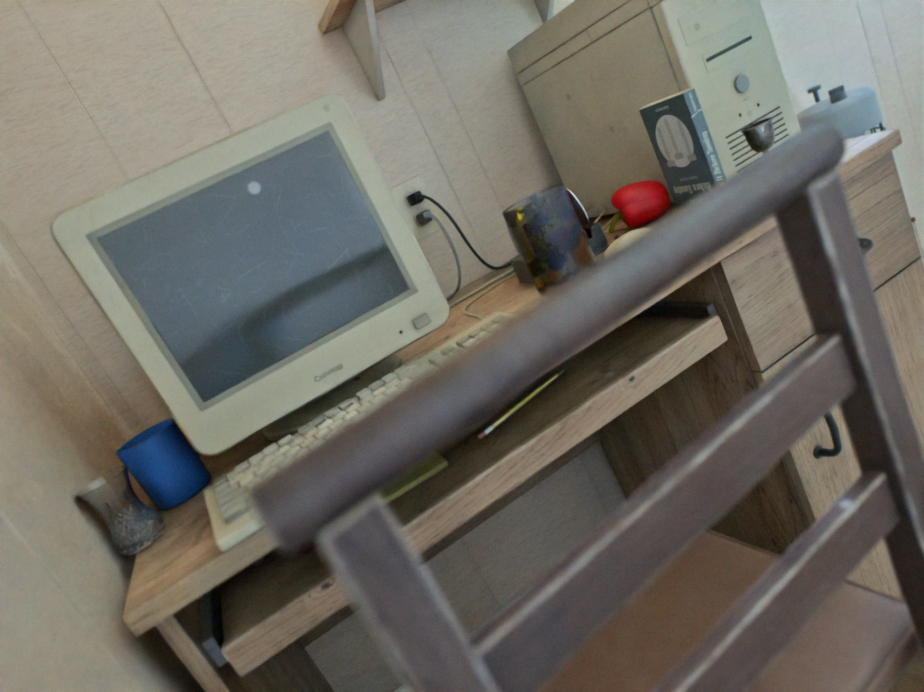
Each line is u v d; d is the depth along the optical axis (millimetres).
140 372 1129
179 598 623
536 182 1375
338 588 709
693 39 930
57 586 575
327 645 1306
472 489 757
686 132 912
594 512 1516
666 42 931
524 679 344
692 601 700
